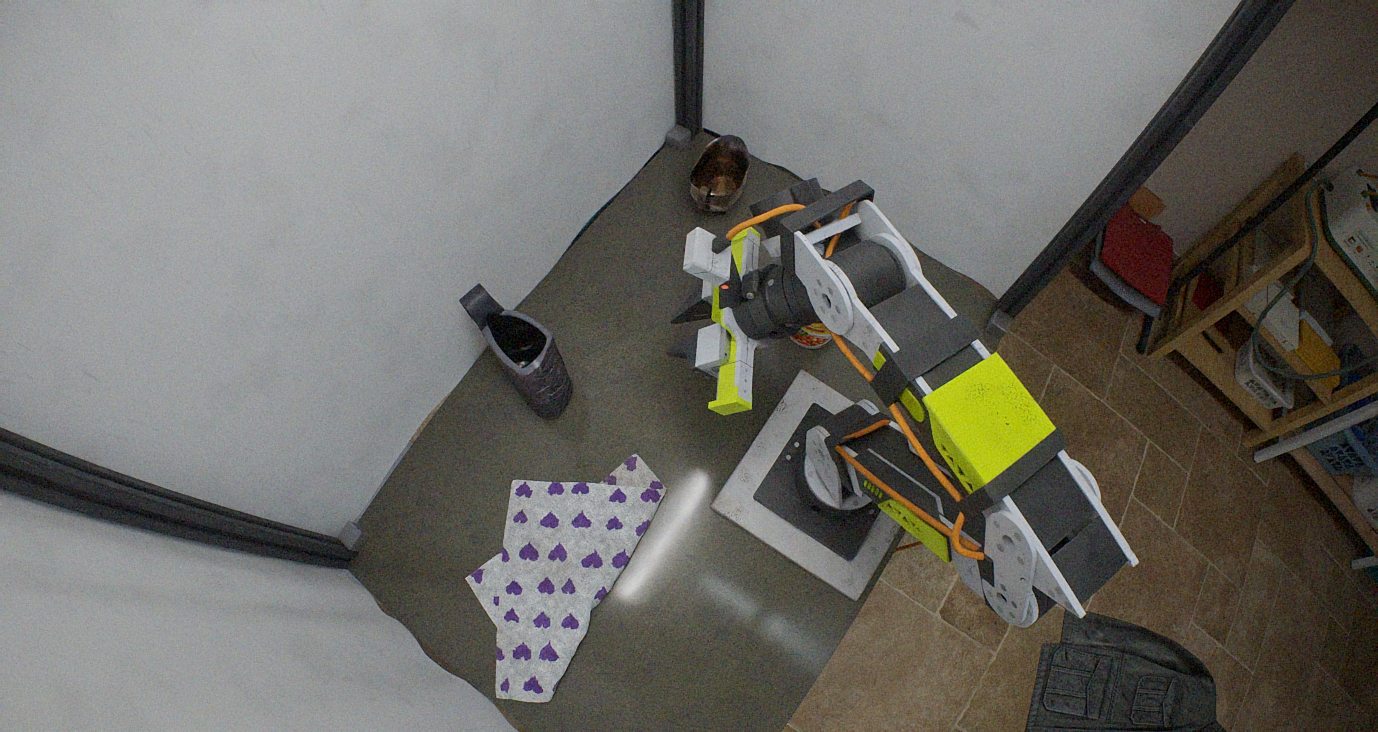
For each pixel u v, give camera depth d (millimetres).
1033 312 1631
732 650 684
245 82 289
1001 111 565
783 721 657
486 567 706
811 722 1298
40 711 141
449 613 692
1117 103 457
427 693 550
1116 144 496
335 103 374
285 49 303
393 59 395
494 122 550
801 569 714
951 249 809
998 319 789
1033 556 316
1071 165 561
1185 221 1515
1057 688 1290
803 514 704
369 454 687
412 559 711
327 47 334
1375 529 1236
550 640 668
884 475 496
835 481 601
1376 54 606
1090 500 324
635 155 852
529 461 752
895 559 1417
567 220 805
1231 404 1549
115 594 266
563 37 556
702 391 782
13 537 199
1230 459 1489
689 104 833
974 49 524
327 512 659
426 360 690
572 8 533
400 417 713
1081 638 1334
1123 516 1441
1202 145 1265
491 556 715
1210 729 1206
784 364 794
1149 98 425
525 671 656
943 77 583
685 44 732
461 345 743
